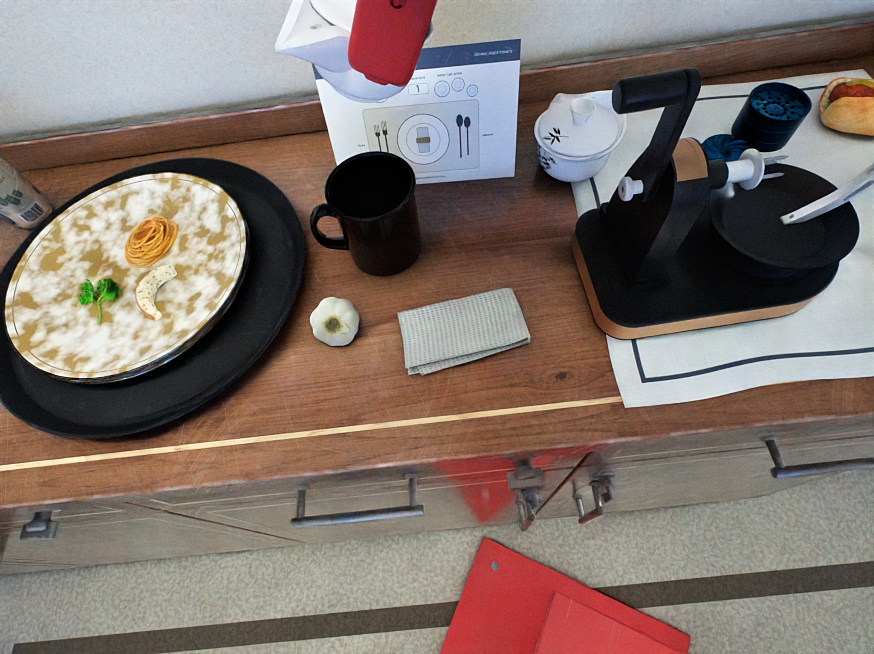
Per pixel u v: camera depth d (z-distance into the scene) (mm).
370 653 1118
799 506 1176
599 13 560
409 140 544
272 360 493
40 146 627
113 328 504
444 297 509
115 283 527
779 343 452
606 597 1116
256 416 467
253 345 498
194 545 967
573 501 872
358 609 1161
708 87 614
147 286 502
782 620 1076
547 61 607
